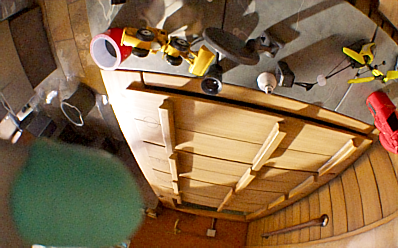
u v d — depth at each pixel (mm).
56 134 1684
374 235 182
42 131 1810
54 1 614
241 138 457
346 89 271
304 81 299
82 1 647
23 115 1846
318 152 431
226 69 329
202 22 266
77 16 730
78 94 1165
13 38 494
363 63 165
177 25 278
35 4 590
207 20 261
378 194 251
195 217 1572
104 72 399
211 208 1536
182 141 530
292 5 198
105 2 248
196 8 247
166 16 266
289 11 208
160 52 329
